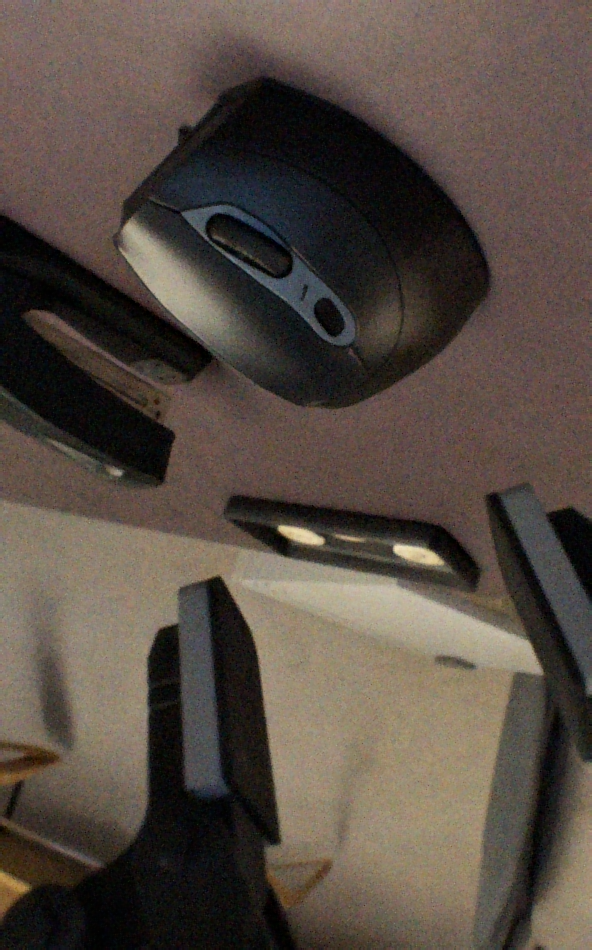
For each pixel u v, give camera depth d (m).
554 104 0.185
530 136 0.196
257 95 0.200
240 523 0.639
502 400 0.336
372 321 0.216
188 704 0.118
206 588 0.133
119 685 2.618
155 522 0.827
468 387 0.333
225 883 0.098
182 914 0.096
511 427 0.358
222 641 0.125
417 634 1.366
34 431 0.338
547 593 0.114
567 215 0.219
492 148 0.204
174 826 0.103
